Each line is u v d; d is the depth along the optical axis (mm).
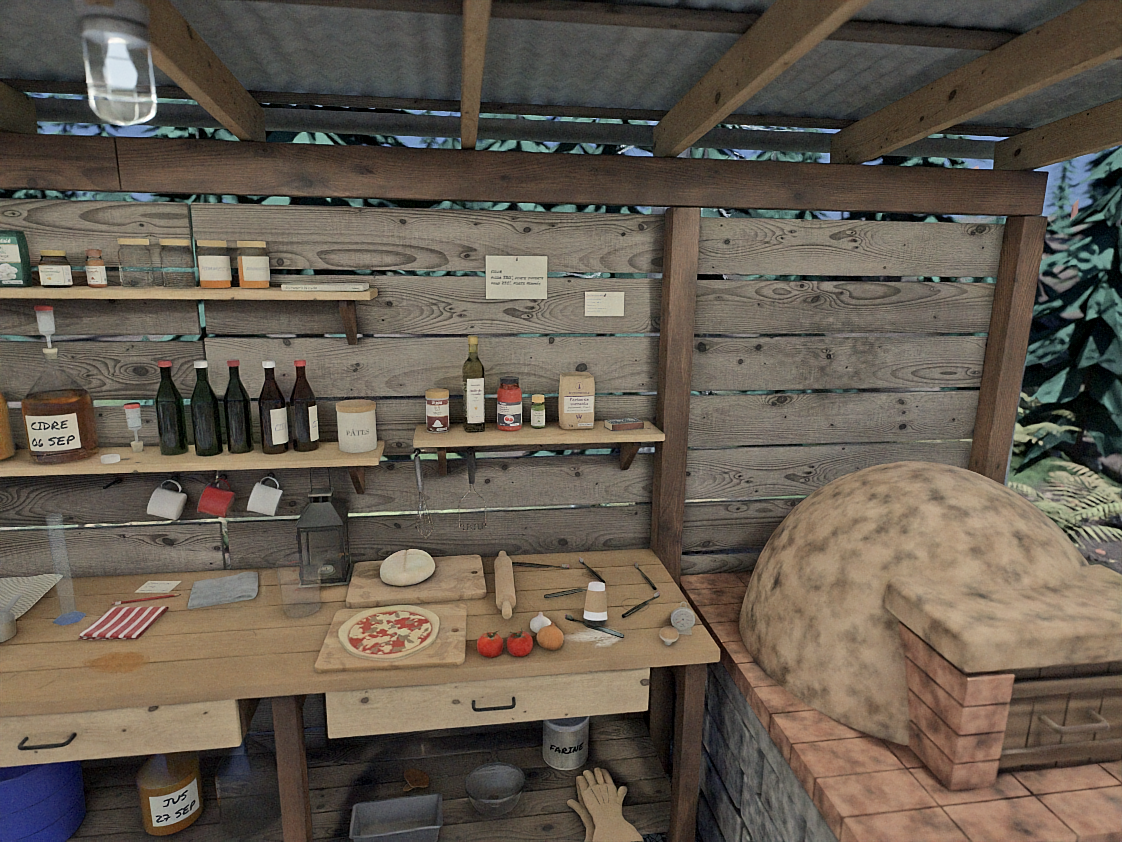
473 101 1591
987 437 2458
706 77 1735
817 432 2436
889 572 1689
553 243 2153
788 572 1894
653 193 2081
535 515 2344
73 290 1797
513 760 2270
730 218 2219
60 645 1774
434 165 1970
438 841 1953
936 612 1501
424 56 1734
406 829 1904
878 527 1769
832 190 2163
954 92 1726
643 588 2126
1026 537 1692
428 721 1730
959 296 2403
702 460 2392
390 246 2082
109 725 1606
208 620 1905
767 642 1901
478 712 1746
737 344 2319
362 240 2066
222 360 2080
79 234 1947
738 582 2418
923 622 1524
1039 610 1503
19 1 1450
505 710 1756
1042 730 1518
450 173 1981
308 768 2229
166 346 2048
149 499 2039
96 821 2004
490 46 1680
